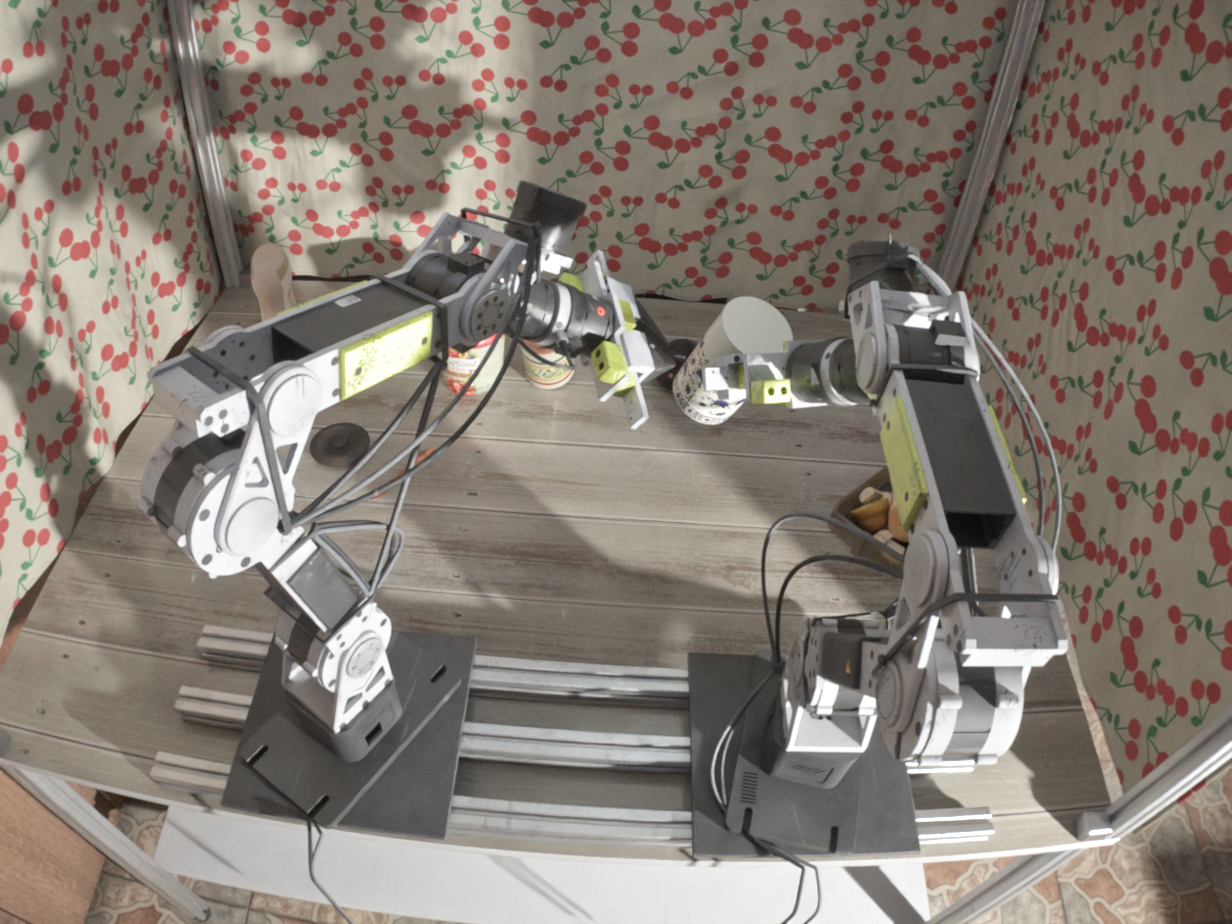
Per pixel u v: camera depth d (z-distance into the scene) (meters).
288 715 0.766
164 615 0.891
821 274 1.385
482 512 1.042
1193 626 0.694
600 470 1.108
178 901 1.152
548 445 1.139
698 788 0.748
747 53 1.123
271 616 0.904
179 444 0.479
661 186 1.290
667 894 1.173
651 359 0.749
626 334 0.744
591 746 0.788
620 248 1.368
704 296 1.425
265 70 1.162
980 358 1.240
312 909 1.306
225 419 0.444
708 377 0.721
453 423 1.162
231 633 0.848
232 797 0.705
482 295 0.593
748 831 0.710
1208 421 0.696
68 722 0.773
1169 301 0.753
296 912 1.298
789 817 0.717
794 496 1.090
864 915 1.145
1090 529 0.909
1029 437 0.608
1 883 0.988
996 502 0.456
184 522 0.458
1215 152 0.670
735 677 0.841
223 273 1.379
